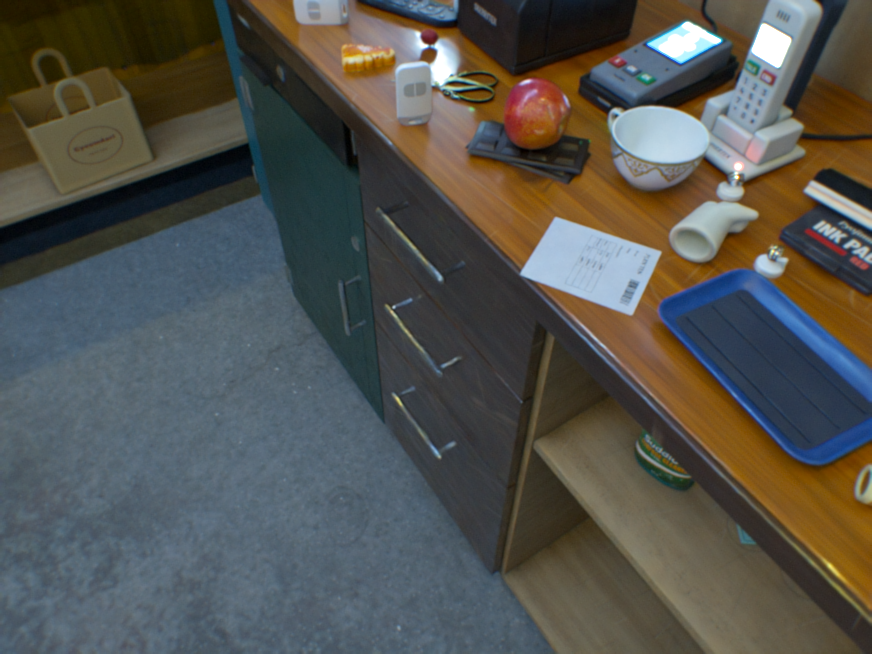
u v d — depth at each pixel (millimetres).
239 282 1912
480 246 724
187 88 2077
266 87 1200
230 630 1327
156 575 1395
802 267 686
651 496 876
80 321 1821
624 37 960
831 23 749
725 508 555
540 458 986
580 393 907
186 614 1346
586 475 894
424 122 843
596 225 726
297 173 1262
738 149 778
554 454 914
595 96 855
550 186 767
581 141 800
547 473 1047
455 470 1207
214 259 1969
